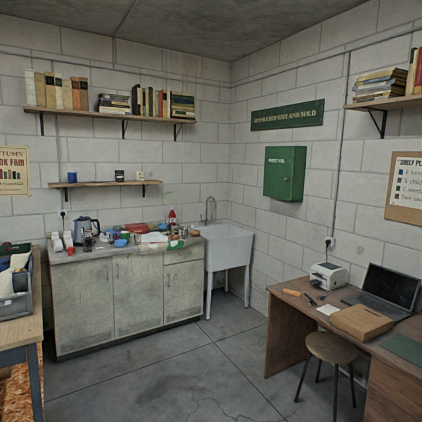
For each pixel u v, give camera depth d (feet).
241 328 9.417
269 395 6.816
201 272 9.277
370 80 5.643
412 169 5.793
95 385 6.996
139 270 8.203
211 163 11.078
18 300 4.719
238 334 9.099
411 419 4.297
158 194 10.202
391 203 6.184
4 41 7.437
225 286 11.735
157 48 9.383
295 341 7.656
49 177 8.432
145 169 9.821
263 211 9.835
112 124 9.062
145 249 8.072
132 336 8.675
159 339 8.772
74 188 8.812
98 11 7.123
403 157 5.920
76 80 7.674
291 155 7.922
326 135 7.511
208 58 10.325
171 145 10.147
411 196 5.843
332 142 7.372
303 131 8.140
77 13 7.250
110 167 9.240
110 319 8.006
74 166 8.716
